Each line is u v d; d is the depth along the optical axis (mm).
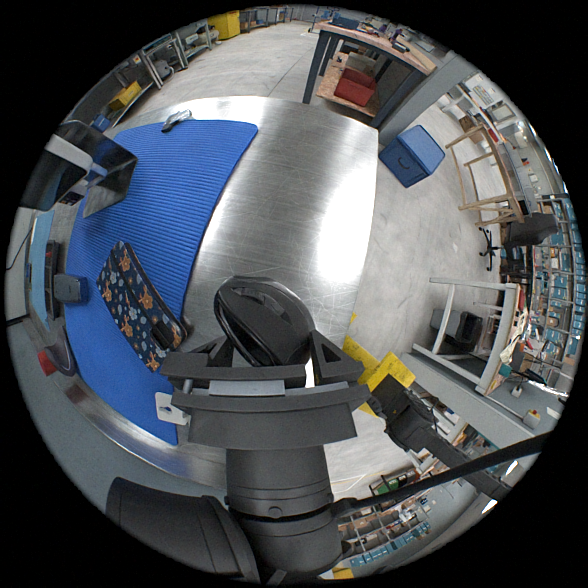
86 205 101
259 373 78
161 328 153
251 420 61
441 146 1063
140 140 107
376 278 1130
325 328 185
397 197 1074
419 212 1117
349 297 184
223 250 160
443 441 144
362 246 179
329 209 168
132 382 156
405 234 1121
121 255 122
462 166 1142
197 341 168
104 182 104
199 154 134
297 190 161
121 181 114
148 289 139
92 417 106
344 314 186
